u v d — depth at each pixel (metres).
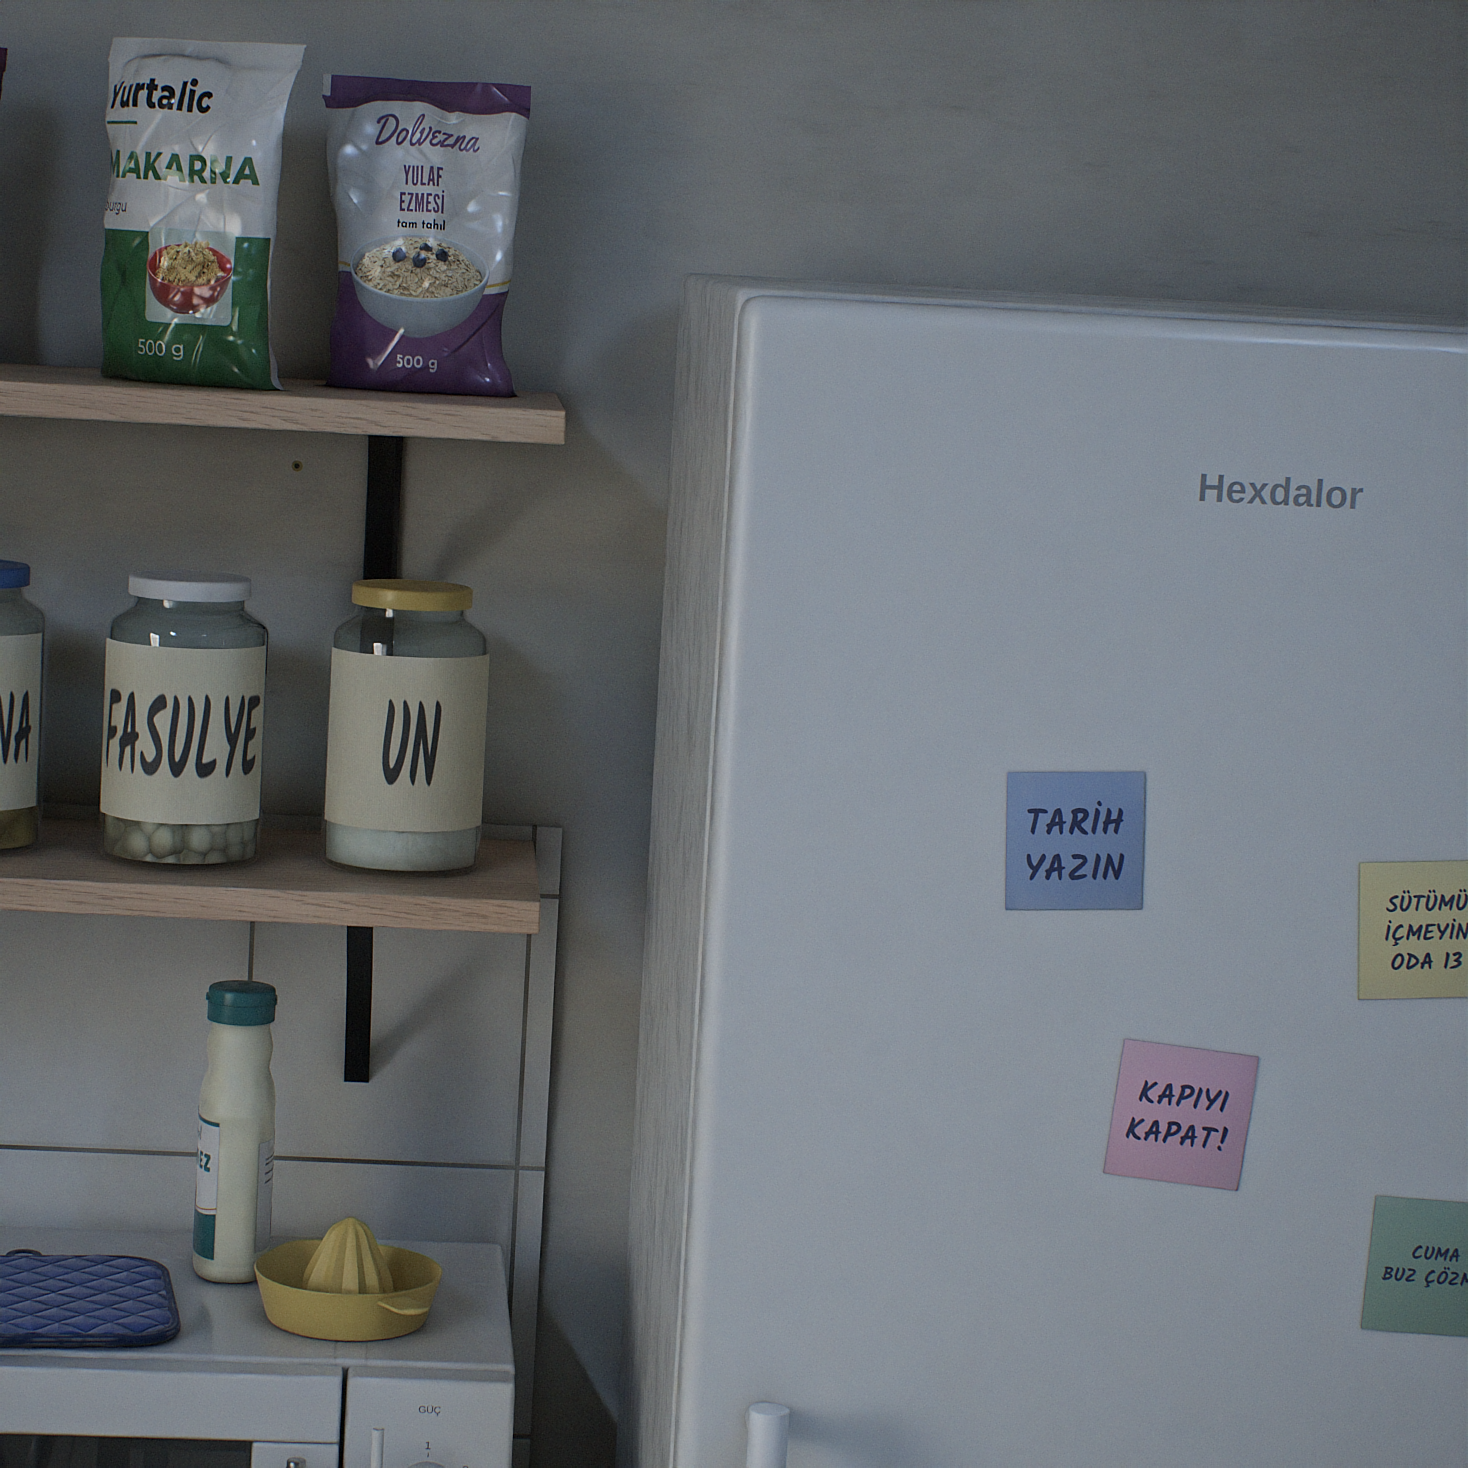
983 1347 2.105
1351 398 2.046
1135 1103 2.090
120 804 2.512
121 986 2.711
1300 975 2.086
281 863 2.559
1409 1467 2.125
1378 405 2.047
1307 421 2.046
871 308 2.031
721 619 2.075
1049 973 2.079
